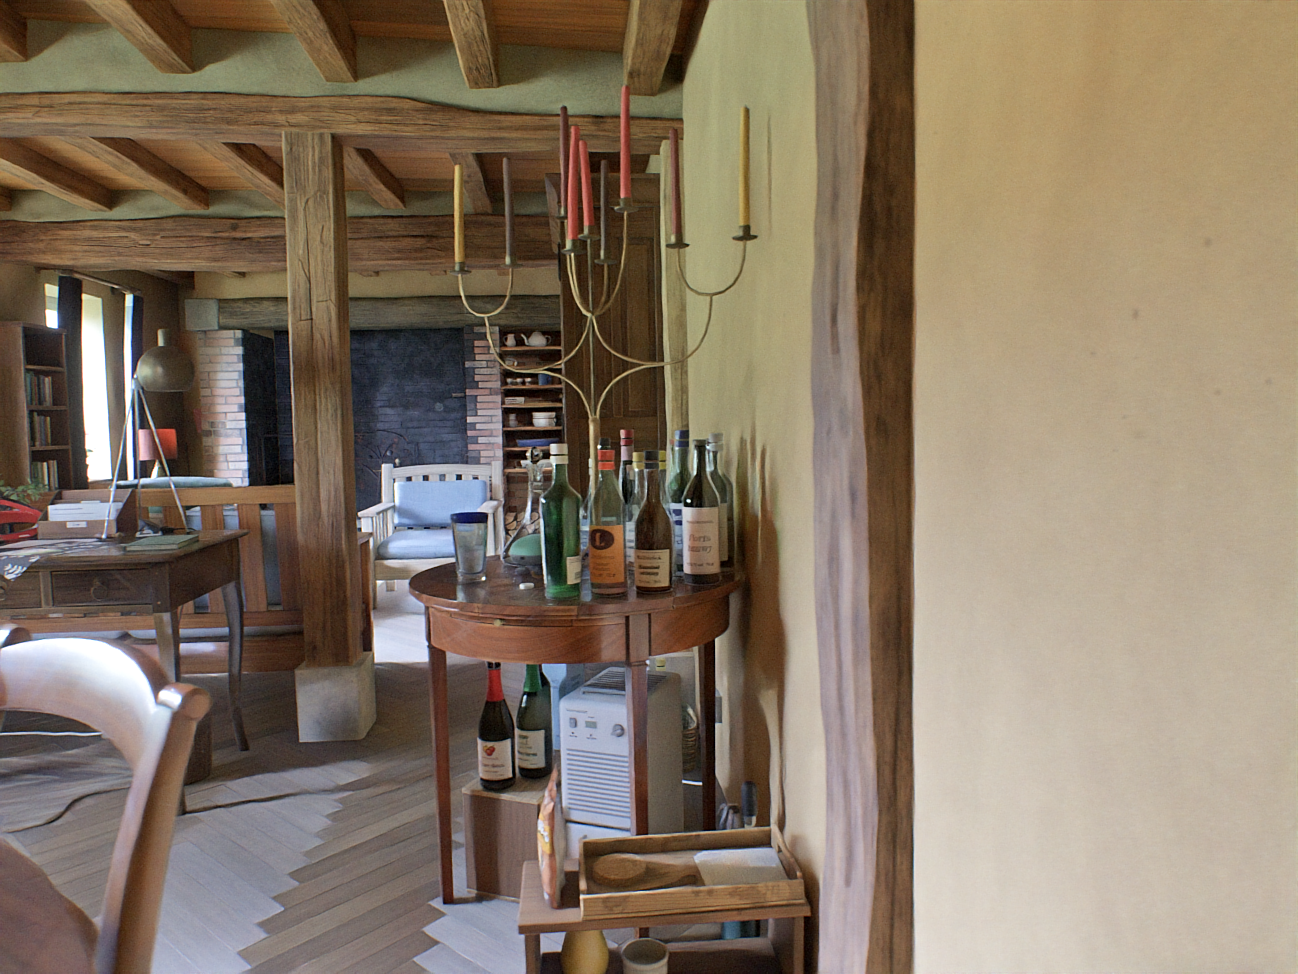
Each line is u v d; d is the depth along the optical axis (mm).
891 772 1119
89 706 798
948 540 996
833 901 1262
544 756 2108
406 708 3471
